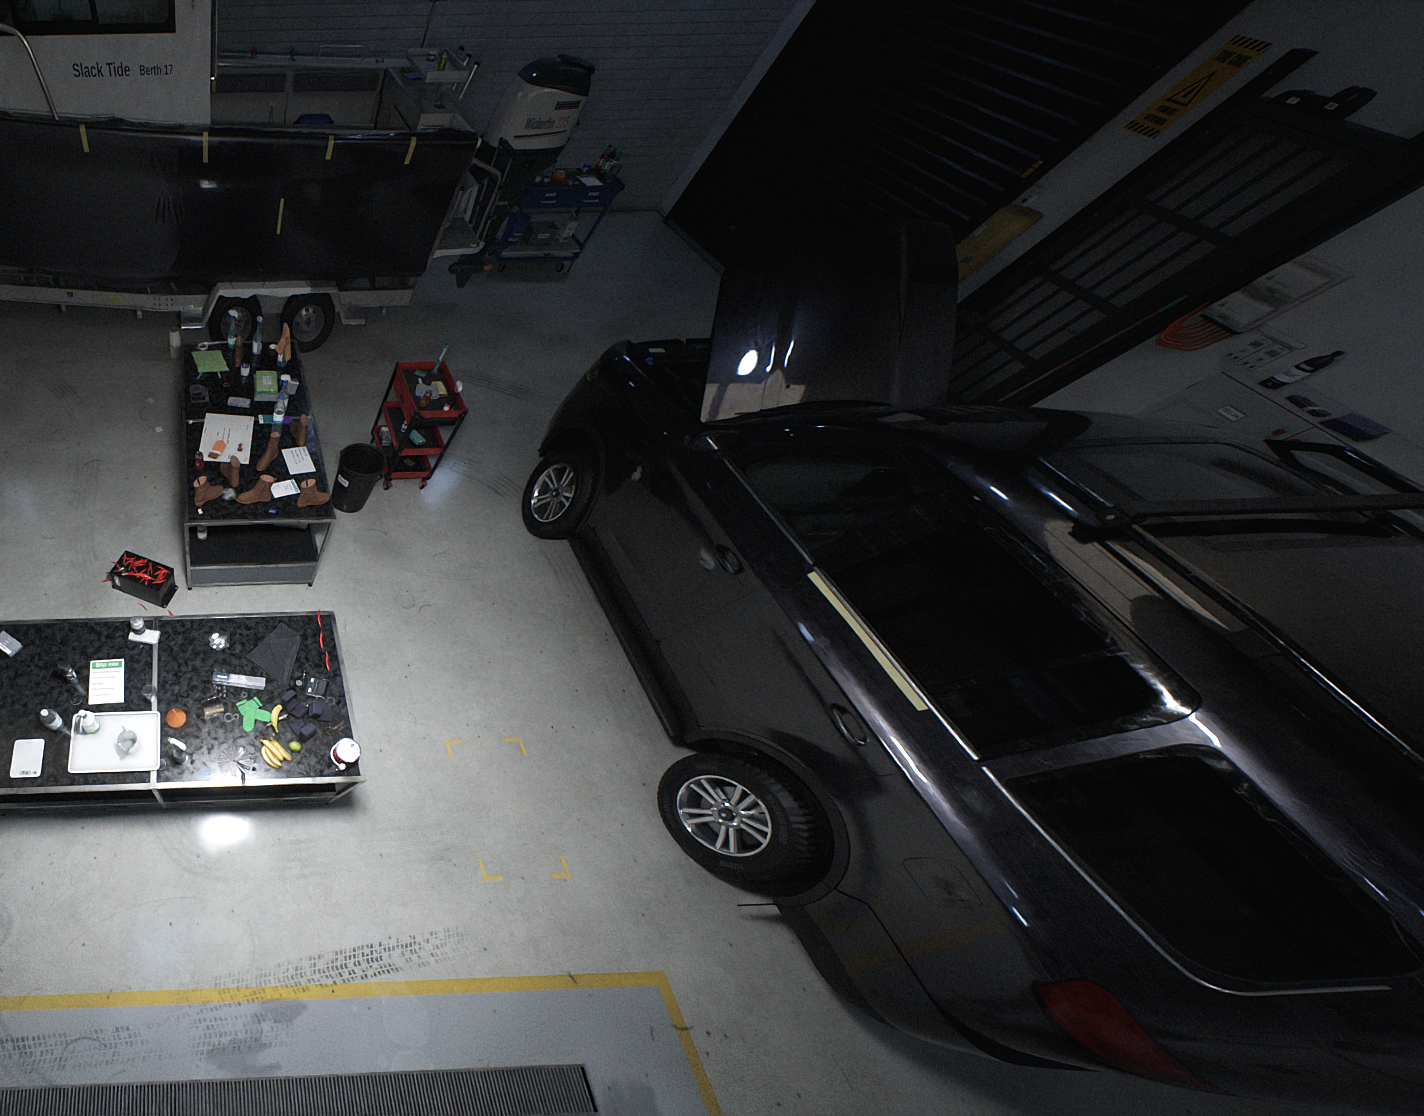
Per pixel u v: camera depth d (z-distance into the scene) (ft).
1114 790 7.367
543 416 16.311
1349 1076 4.200
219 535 12.514
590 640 12.157
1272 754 4.519
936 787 6.256
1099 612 5.343
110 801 9.320
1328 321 9.793
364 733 11.031
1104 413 6.950
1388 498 5.283
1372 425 9.168
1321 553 5.197
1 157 12.795
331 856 9.796
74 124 12.159
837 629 7.211
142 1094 8.057
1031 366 13.057
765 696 8.047
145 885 9.564
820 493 8.832
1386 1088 4.094
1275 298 10.173
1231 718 4.692
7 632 9.240
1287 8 10.064
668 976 8.796
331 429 16.062
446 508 14.333
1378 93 9.323
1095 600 5.373
